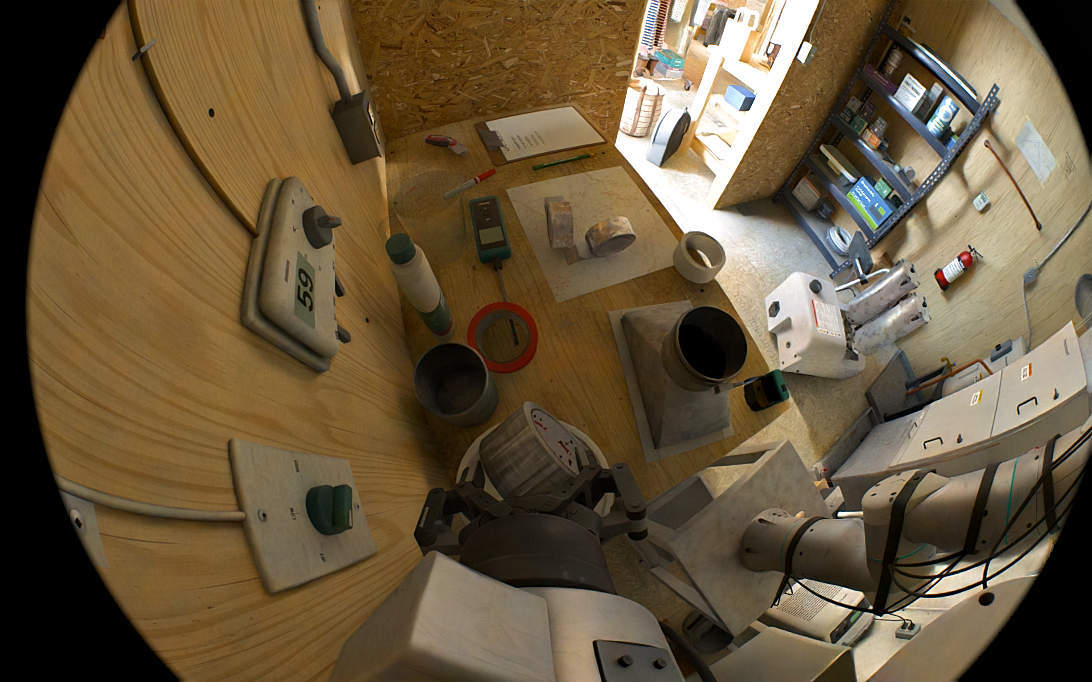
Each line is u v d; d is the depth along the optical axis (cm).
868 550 23.7
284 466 11.6
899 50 75.6
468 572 6.3
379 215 56.8
